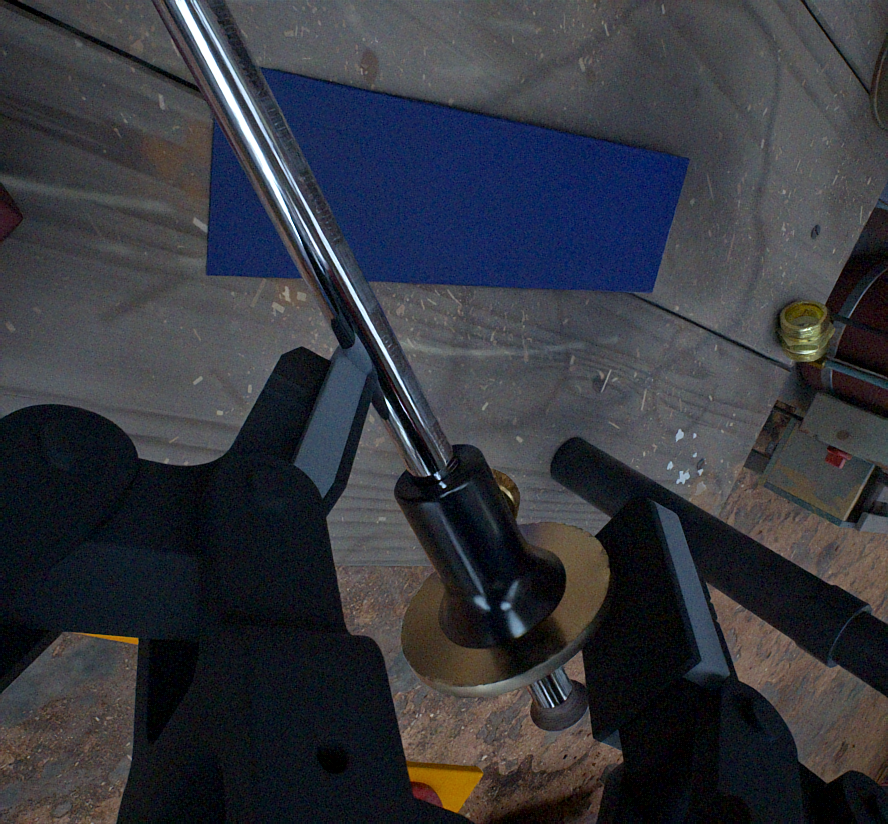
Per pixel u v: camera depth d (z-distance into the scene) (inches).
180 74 9.39
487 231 13.00
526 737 91.26
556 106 13.20
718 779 3.12
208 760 2.24
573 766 103.17
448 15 11.23
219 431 11.77
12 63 8.29
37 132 8.69
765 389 22.51
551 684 5.11
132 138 9.32
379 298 12.58
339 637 2.38
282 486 2.92
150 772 2.59
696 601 4.23
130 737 53.87
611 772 4.08
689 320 19.17
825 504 61.76
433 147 11.73
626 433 18.88
